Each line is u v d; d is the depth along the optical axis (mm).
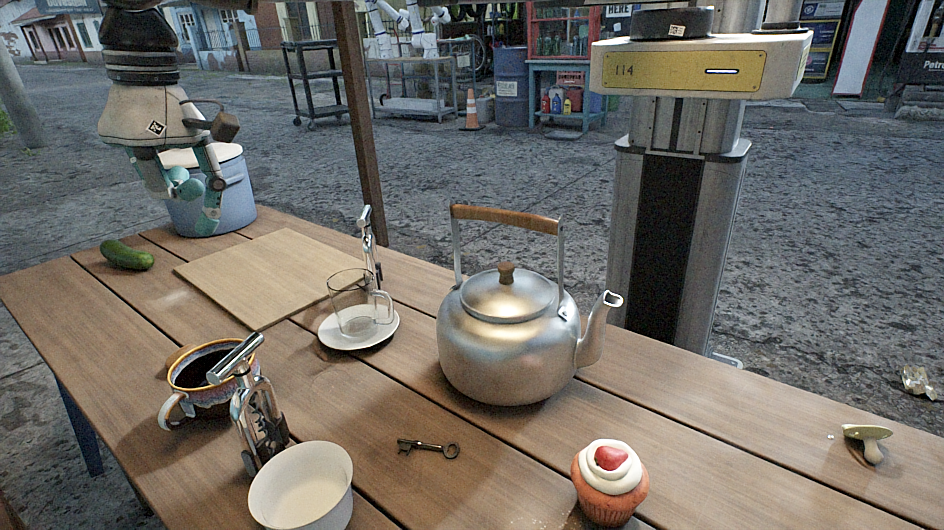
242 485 535
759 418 583
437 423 603
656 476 518
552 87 5624
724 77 779
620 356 701
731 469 521
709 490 500
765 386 631
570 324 601
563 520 479
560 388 615
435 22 6130
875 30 5848
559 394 638
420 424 603
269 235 1160
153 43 437
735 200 1125
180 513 508
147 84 446
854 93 6195
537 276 654
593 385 654
